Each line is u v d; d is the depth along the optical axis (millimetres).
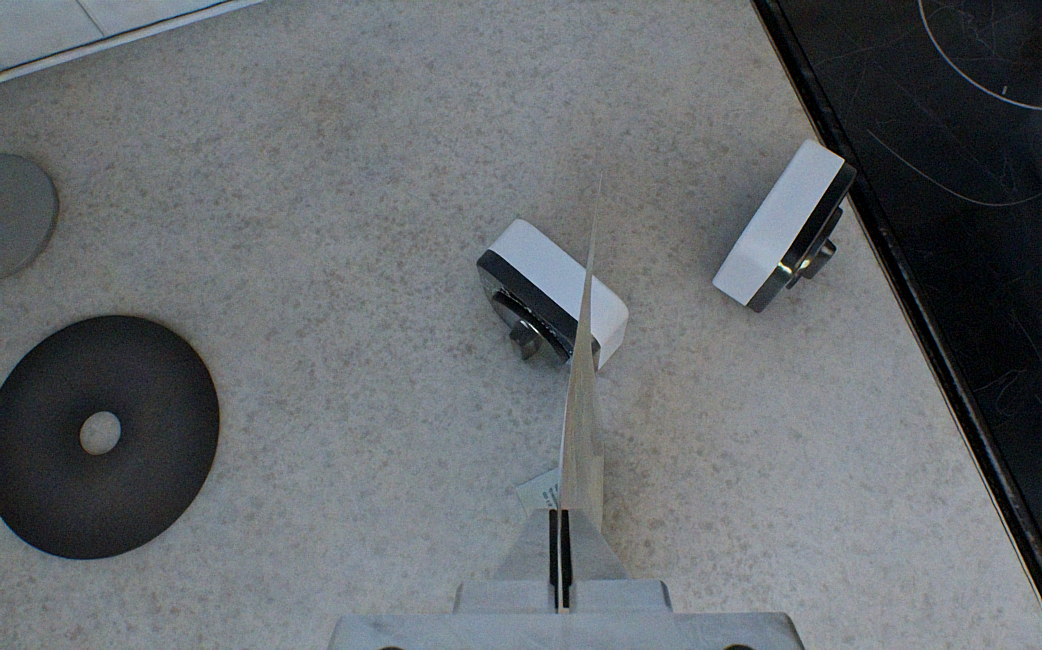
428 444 441
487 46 515
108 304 467
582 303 290
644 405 446
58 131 502
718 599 416
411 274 470
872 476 433
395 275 470
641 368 452
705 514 428
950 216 493
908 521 426
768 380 449
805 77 527
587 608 164
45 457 439
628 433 442
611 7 522
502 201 483
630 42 514
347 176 489
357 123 500
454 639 148
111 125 502
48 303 468
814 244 399
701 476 434
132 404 447
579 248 473
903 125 511
